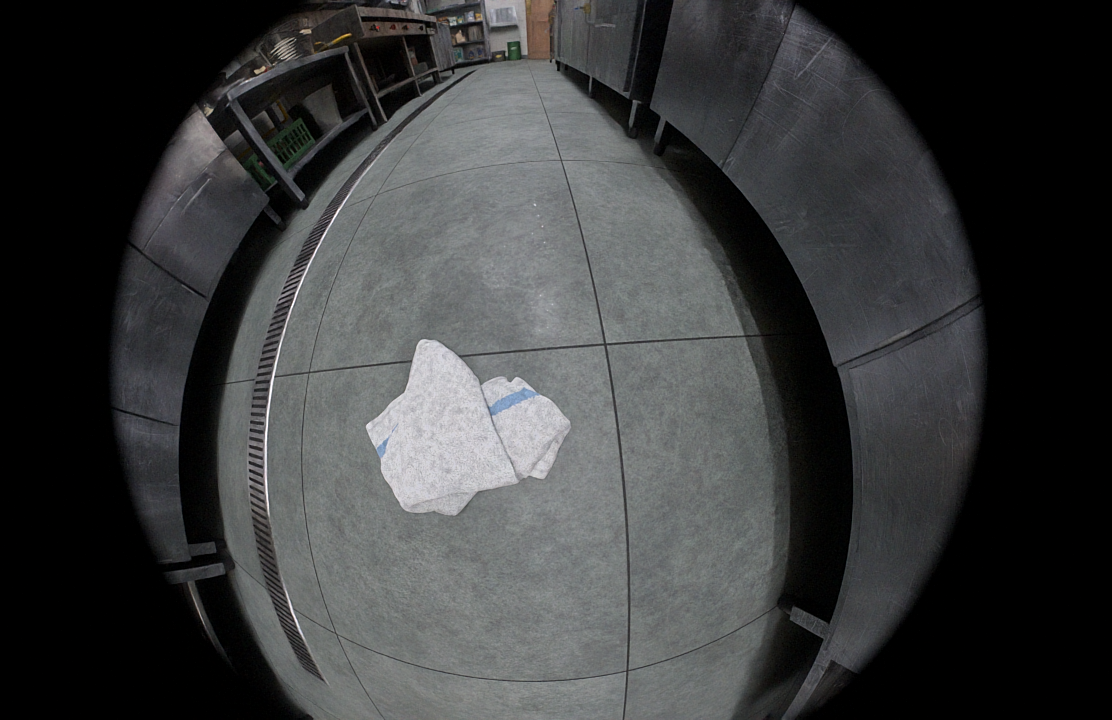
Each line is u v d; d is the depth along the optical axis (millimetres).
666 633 195
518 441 264
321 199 545
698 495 268
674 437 296
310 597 182
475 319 352
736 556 230
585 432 301
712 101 210
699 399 311
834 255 138
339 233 450
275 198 674
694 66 187
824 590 154
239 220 274
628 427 302
